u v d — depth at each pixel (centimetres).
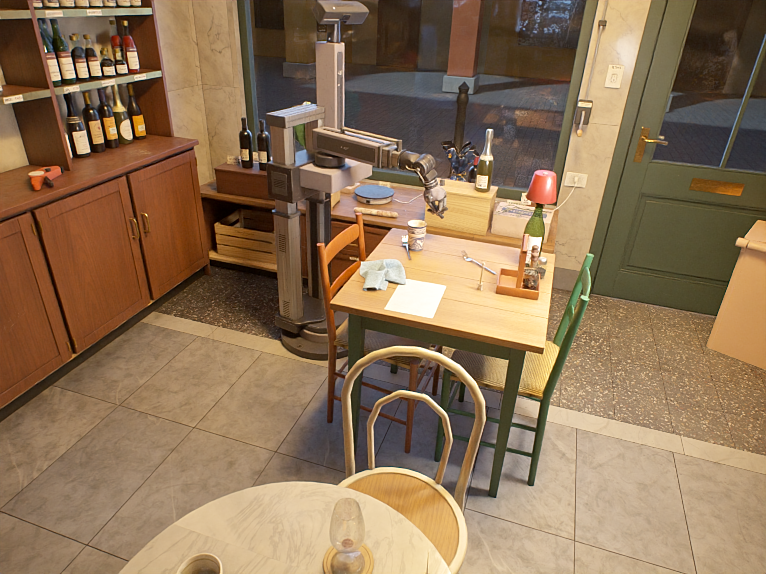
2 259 212.5
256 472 212.7
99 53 285.8
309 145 263.4
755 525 199.7
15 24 225.1
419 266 209.4
